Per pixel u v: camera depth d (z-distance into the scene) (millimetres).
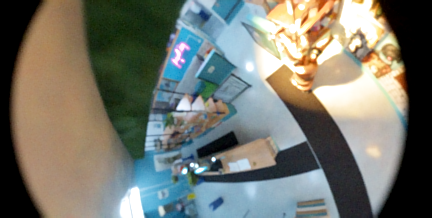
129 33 461
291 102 1920
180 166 4601
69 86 290
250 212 2312
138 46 561
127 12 341
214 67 2993
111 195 739
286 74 2003
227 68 3215
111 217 538
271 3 1641
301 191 1453
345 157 936
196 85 4727
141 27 453
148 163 4859
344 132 1024
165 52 663
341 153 1011
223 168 2341
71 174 255
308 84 1387
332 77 1217
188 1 414
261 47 2512
